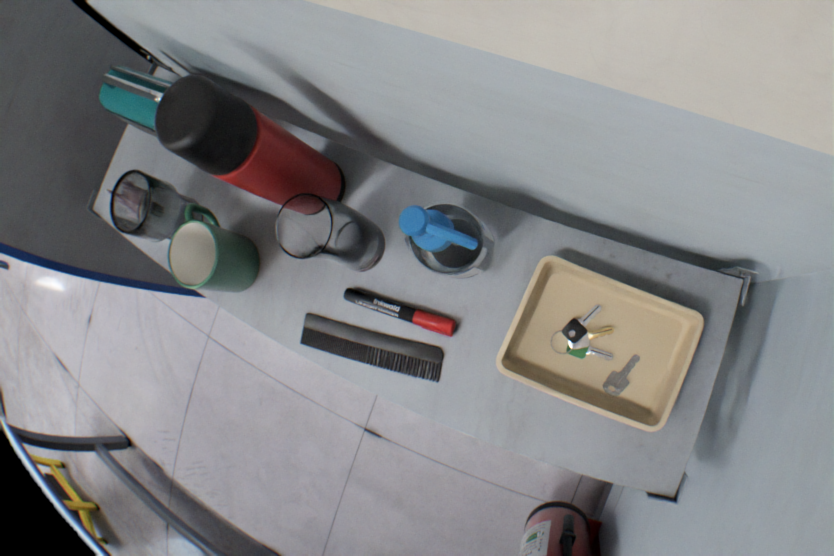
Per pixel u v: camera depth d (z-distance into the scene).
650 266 0.545
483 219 0.571
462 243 0.387
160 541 0.919
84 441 0.849
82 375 1.165
